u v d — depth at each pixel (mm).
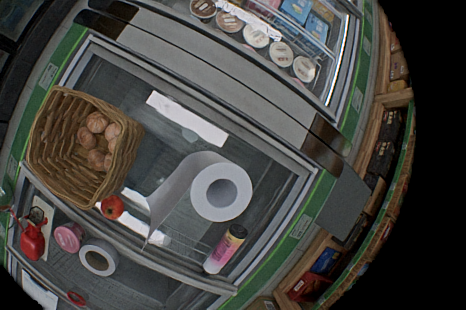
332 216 901
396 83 1078
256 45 696
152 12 515
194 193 307
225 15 700
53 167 386
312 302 1041
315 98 537
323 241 1182
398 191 736
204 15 700
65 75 531
